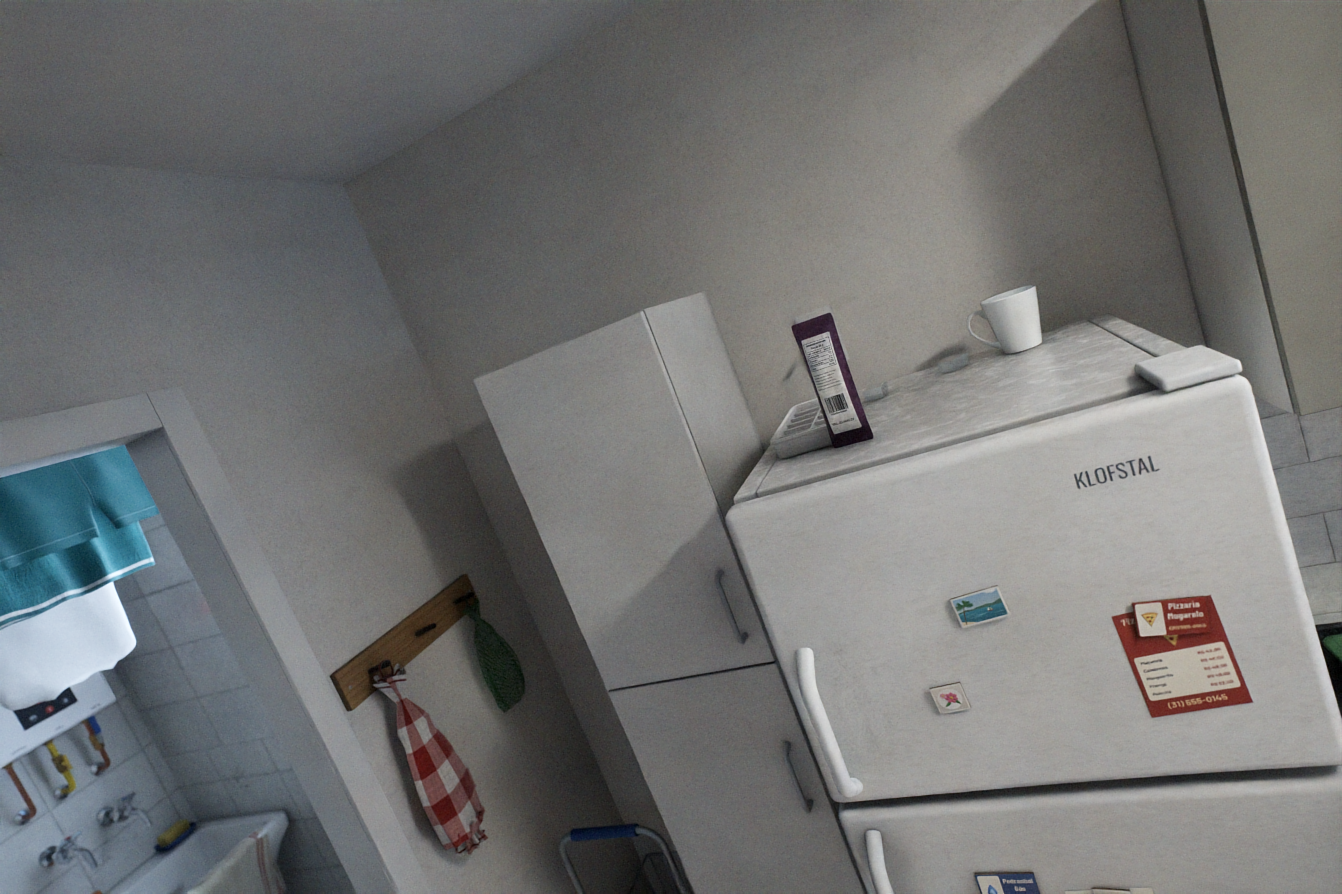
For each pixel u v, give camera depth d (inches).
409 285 71.91
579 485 53.10
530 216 65.84
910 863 41.19
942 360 58.04
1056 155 51.78
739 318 62.34
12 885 90.29
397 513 65.40
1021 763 37.39
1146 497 32.07
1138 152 50.25
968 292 56.06
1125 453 31.85
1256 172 38.44
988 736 37.56
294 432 58.04
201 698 100.75
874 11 52.90
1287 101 37.32
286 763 98.78
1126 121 49.99
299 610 53.97
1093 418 32.07
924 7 51.87
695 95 58.44
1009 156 52.71
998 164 53.07
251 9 40.13
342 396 63.53
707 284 62.41
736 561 50.79
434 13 47.34
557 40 58.08
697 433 50.78
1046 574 34.36
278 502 54.98
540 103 62.66
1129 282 52.50
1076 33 49.54
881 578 37.04
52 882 93.46
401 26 47.37
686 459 49.81
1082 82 50.16
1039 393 38.34
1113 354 40.24
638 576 53.65
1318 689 32.07
